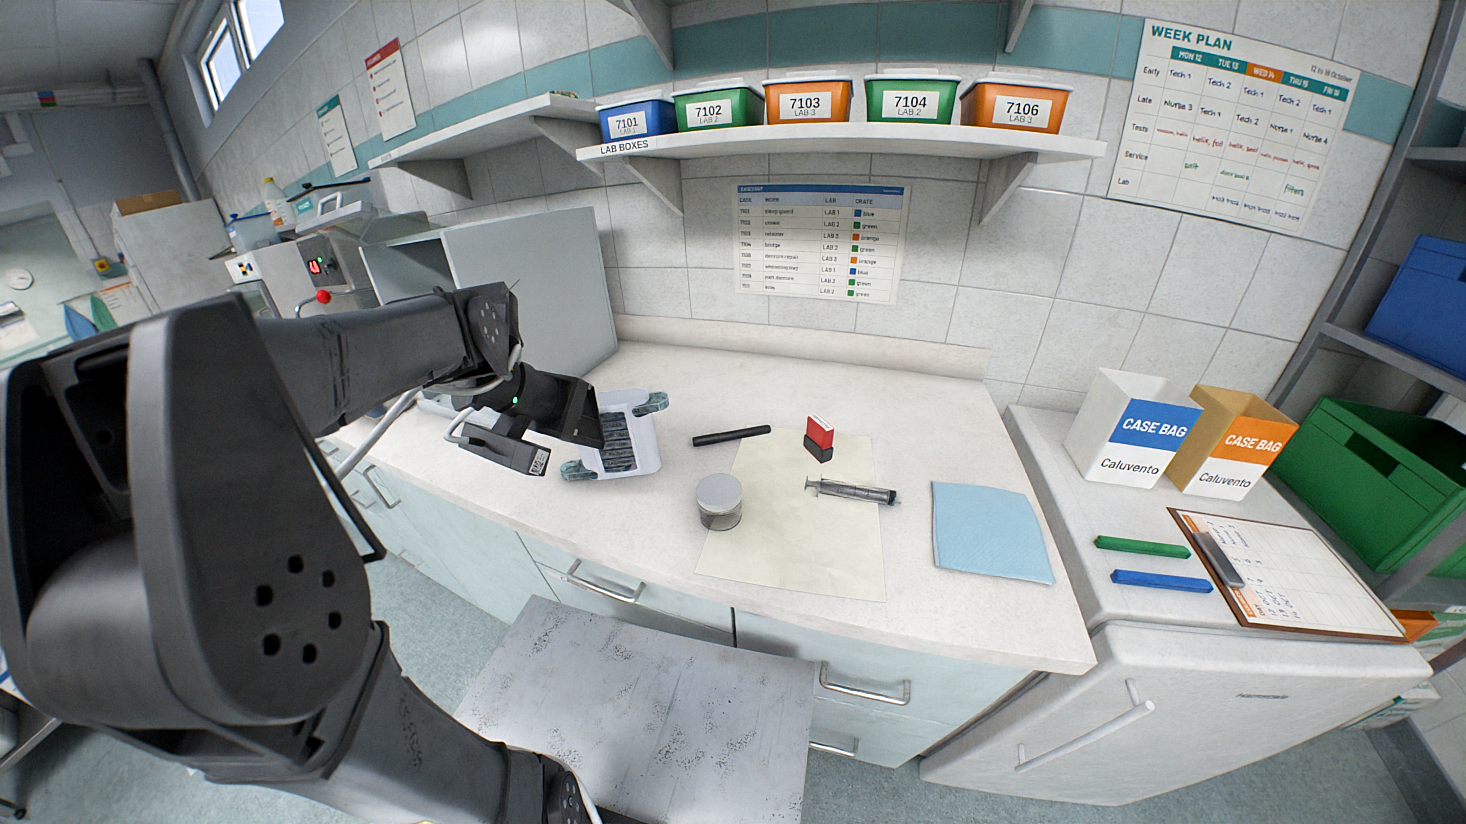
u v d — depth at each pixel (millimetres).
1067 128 487
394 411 222
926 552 405
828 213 695
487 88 747
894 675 453
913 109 430
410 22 690
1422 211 267
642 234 844
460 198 944
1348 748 466
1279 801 459
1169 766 411
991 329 708
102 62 787
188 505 52
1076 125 479
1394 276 332
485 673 365
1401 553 270
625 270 909
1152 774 441
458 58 719
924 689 454
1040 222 579
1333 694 227
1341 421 396
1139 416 463
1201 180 434
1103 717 374
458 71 738
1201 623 317
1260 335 500
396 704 110
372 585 1229
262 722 54
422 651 1033
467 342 250
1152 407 449
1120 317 601
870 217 674
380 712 100
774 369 824
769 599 368
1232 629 305
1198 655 285
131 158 1224
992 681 398
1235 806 497
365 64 785
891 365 807
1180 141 421
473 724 316
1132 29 374
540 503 490
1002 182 497
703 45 595
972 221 621
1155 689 315
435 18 672
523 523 459
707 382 781
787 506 480
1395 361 291
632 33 611
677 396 735
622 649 404
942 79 396
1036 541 394
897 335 783
